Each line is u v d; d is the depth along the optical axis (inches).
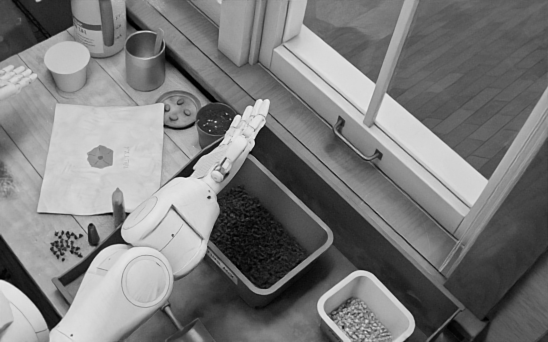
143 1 59.85
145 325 45.93
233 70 56.31
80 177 51.78
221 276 48.42
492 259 41.64
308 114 54.57
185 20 59.04
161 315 46.49
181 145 55.06
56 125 54.47
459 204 48.05
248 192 52.15
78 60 55.13
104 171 52.57
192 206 35.86
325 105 53.24
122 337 32.83
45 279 47.04
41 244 48.54
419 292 45.68
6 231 48.76
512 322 44.42
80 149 53.39
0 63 57.78
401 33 43.22
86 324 31.94
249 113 41.40
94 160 52.86
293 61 54.01
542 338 39.71
